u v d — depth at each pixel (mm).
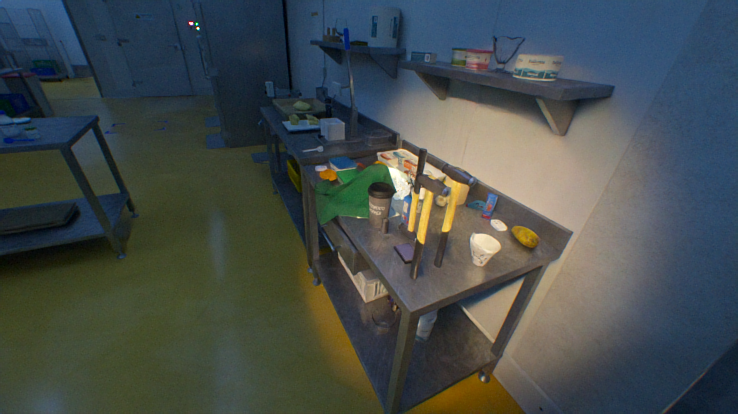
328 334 1634
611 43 812
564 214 1023
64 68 8491
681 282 778
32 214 2001
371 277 1714
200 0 3201
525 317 1261
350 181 1262
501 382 1440
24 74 4722
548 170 1043
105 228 1951
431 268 891
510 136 1154
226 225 2496
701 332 762
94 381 1367
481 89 1235
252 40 3594
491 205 1108
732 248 684
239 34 3507
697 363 781
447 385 1210
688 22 677
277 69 3876
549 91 760
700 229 726
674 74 714
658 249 808
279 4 3534
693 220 734
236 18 3419
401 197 1254
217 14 3325
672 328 814
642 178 809
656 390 878
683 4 678
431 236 1035
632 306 891
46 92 6738
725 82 645
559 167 1006
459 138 1406
